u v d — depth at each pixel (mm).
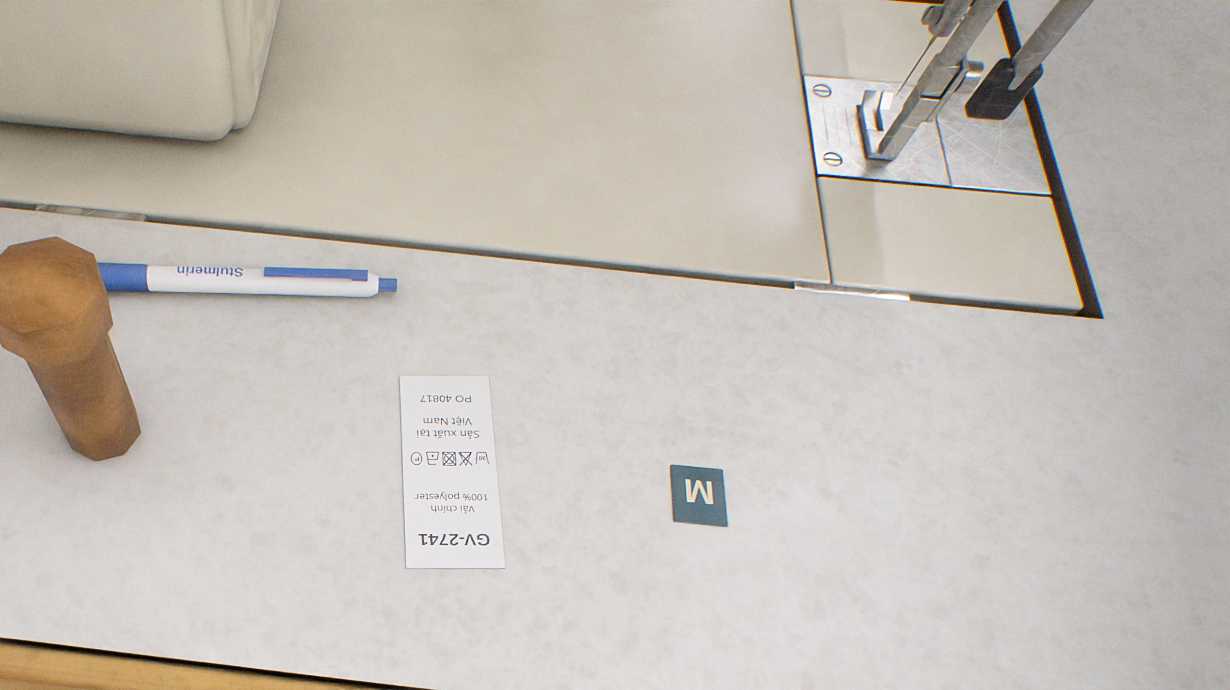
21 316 222
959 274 326
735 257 328
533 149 351
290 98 361
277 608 266
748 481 287
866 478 288
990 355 311
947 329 315
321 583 270
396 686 298
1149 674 261
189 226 330
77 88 324
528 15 386
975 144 356
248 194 338
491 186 342
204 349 306
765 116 361
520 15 386
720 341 311
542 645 262
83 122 338
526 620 265
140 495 282
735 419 297
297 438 291
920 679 259
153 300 315
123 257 323
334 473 286
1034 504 285
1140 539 280
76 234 328
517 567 273
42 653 259
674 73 371
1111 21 389
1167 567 276
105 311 234
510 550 275
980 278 326
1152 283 326
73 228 329
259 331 310
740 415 298
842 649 263
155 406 296
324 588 269
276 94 362
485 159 348
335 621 264
